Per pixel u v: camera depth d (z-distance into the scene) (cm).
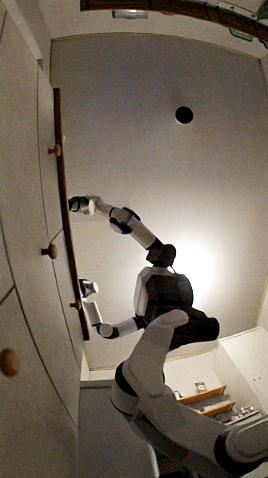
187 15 108.9
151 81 192.2
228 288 272.6
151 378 44.7
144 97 197.6
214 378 242.5
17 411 17.5
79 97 191.6
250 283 275.6
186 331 75.5
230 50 178.9
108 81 188.8
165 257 103.4
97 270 246.1
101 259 243.0
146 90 195.2
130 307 263.9
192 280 236.1
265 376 168.7
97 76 185.8
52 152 49.0
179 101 201.2
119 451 47.9
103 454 46.7
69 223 64.2
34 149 37.7
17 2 60.6
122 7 104.2
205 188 231.6
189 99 201.0
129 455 46.1
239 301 282.2
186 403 207.2
